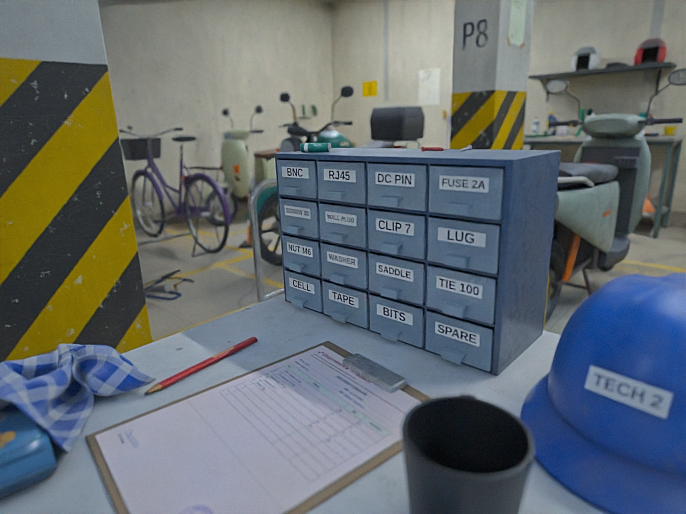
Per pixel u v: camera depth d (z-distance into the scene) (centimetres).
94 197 111.4
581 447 40.6
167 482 40.3
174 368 60.4
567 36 452.7
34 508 38.6
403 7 567.6
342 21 636.2
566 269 222.4
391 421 47.4
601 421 39.8
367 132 650.1
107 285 117.2
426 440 36.3
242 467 41.7
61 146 104.4
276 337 68.2
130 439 46.1
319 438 45.2
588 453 39.9
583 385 41.5
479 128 265.8
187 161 525.9
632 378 37.6
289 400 51.7
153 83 483.1
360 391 52.9
